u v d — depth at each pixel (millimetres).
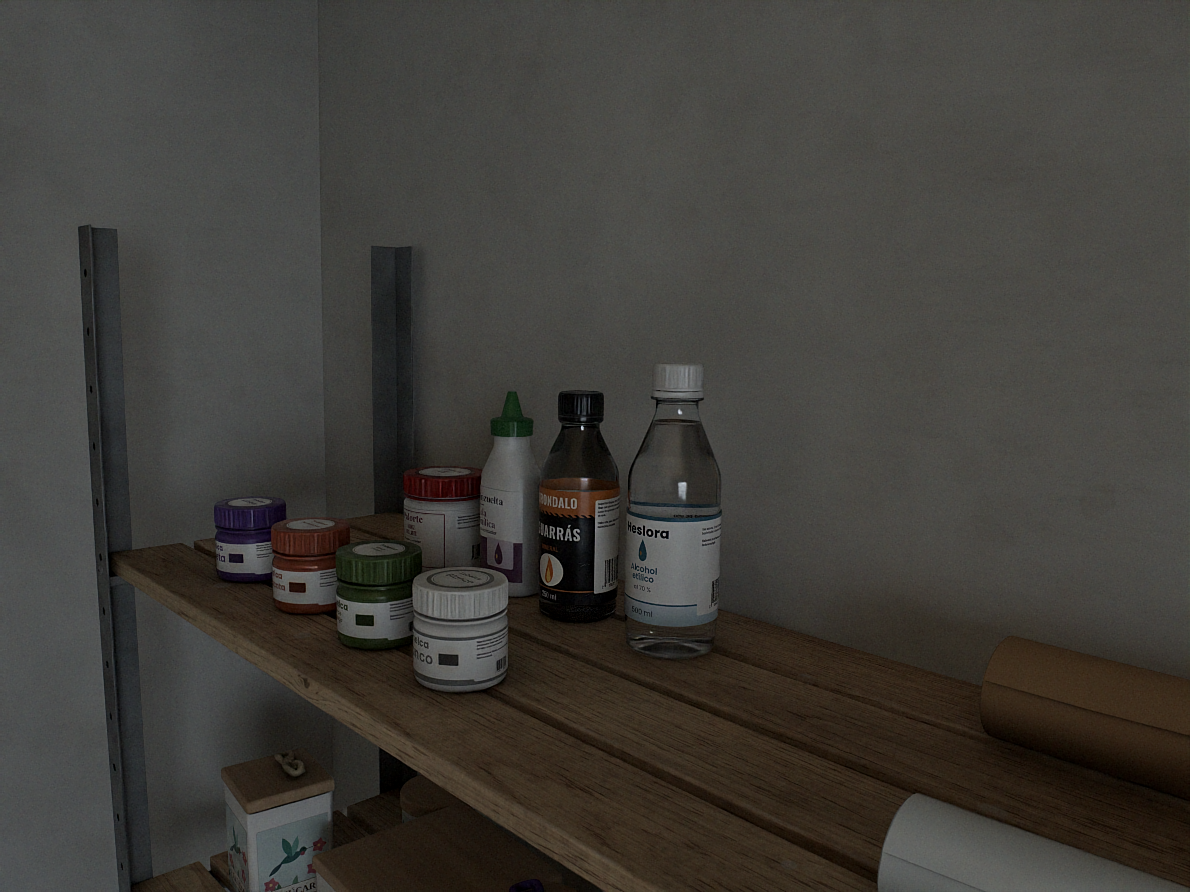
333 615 703
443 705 532
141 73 1007
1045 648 480
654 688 574
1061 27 531
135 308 1032
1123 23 507
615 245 804
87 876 1060
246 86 1087
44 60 942
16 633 984
